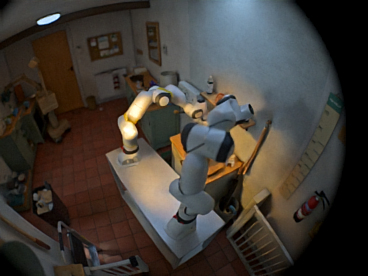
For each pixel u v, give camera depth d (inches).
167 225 38.44
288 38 24.42
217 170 52.77
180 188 29.03
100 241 64.07
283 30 24.63
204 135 24.10
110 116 141.52
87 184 89.90
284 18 22.58
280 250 28.63
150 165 56.54
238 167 53.90
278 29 25.80
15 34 62.67
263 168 44.92
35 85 94.72
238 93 48.23
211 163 56.70
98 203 80.30
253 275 40.20
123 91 158.34
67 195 83.96
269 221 43.56
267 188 44.06
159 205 44.91
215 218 39.76
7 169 84.34
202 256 55.74
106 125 132.02
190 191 27.02
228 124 25.16
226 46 45.45
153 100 47.92
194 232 37.55
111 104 157.40
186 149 26.15
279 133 36.43
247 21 33.35
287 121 32.94
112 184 89.46
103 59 138.51
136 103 47.02
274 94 34.89
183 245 35.13
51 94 101.11
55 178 93.40
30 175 91.65
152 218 41.93
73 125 136.34
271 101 36.56
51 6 36.04
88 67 137.65
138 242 63.80
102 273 37.45
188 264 53.77
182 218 35.71
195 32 57.14
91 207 78.45
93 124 134.70
